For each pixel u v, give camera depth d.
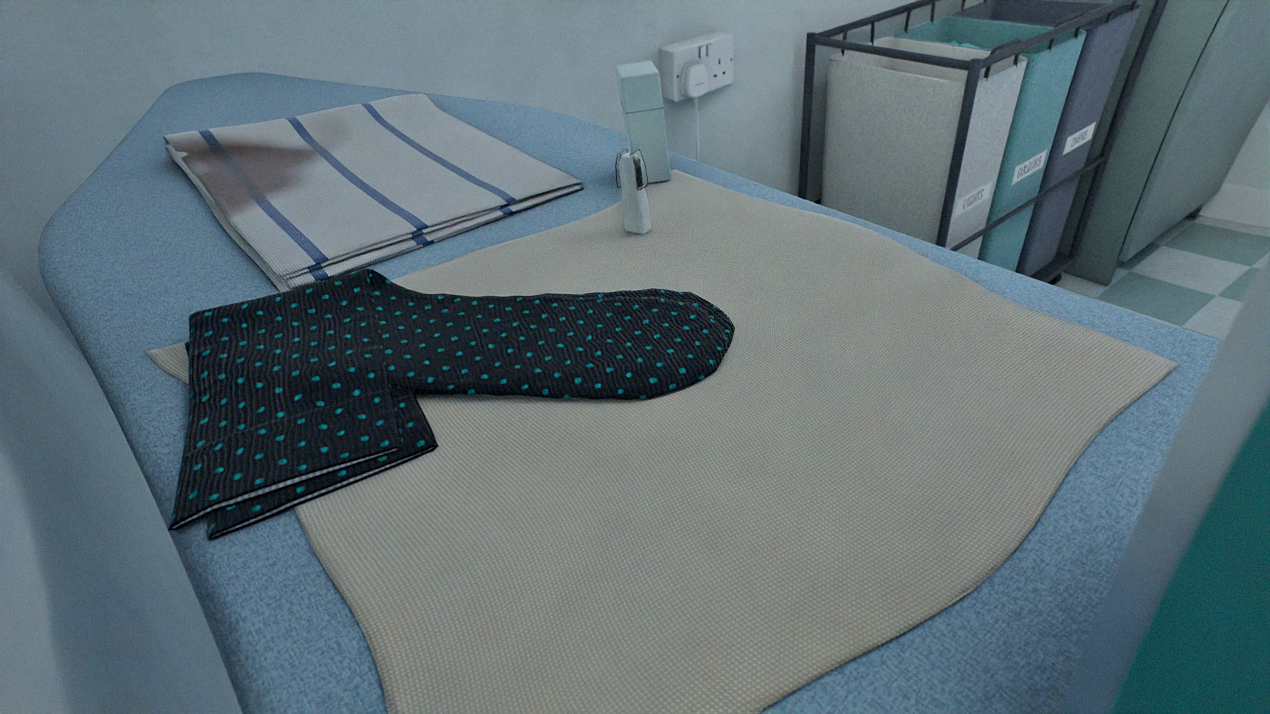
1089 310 0.349
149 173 0.560
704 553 0.245
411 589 0.240
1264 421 0.104
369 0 0.958
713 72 1.336
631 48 1.248
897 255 0.401
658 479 0.274
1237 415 0.107
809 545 0.245
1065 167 1.754
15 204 0.840
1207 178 2.101
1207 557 0.116
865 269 0.392
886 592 0.229
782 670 0.210
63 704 0.271
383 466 0.286
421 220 0.455
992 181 1.530
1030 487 0.261
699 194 0.483
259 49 0.905
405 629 0.228
